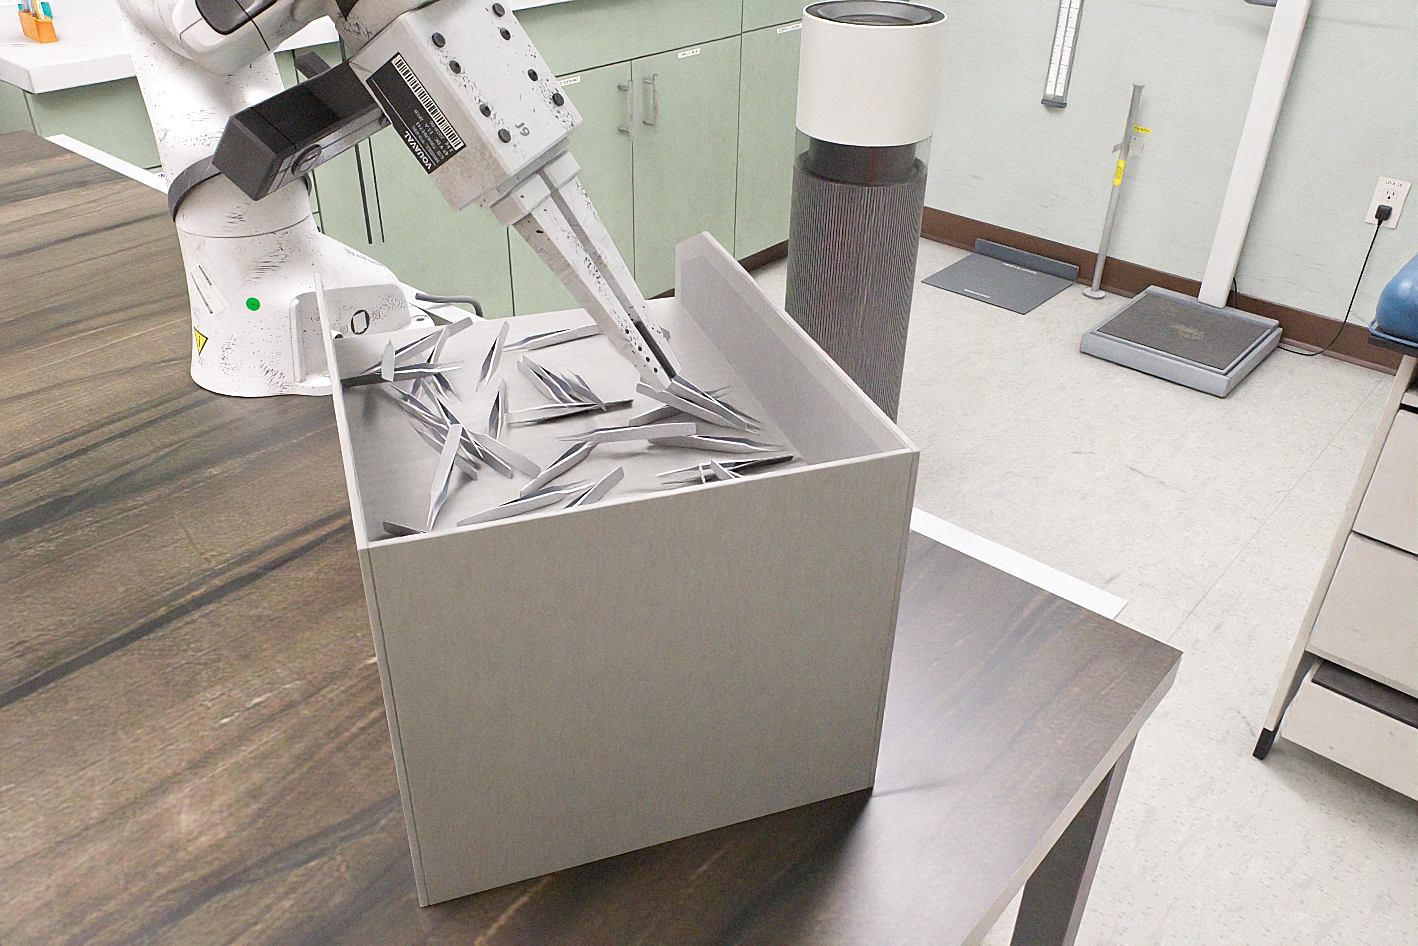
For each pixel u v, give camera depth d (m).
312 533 0.837
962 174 3.553
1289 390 2.870
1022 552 2.266
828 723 0.602
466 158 0.485
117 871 0.585
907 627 0.760
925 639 0.750
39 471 0.900
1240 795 1.745
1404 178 2.772
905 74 1.868
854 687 0.594
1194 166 3.085
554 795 0.561
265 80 0.954
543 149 0.504
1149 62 3.056
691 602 0.526
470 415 0.686
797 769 0.613
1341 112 2.806
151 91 0.920
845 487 0.522
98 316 1.141
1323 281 2.985
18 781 0.634
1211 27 2.923
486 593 0.485
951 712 0.694
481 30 0.495
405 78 0.473
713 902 0.576
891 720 0.687
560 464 0.629
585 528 0.485
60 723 0.672
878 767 0.655
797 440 0.657
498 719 0.523
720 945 0.556
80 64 1.752
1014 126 3.378
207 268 0.962
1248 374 2.940
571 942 0.556
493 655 0.503
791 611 0.551
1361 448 2.634
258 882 0.581
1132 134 3.160
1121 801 1.731
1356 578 1.565
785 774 0.611
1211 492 2.464
